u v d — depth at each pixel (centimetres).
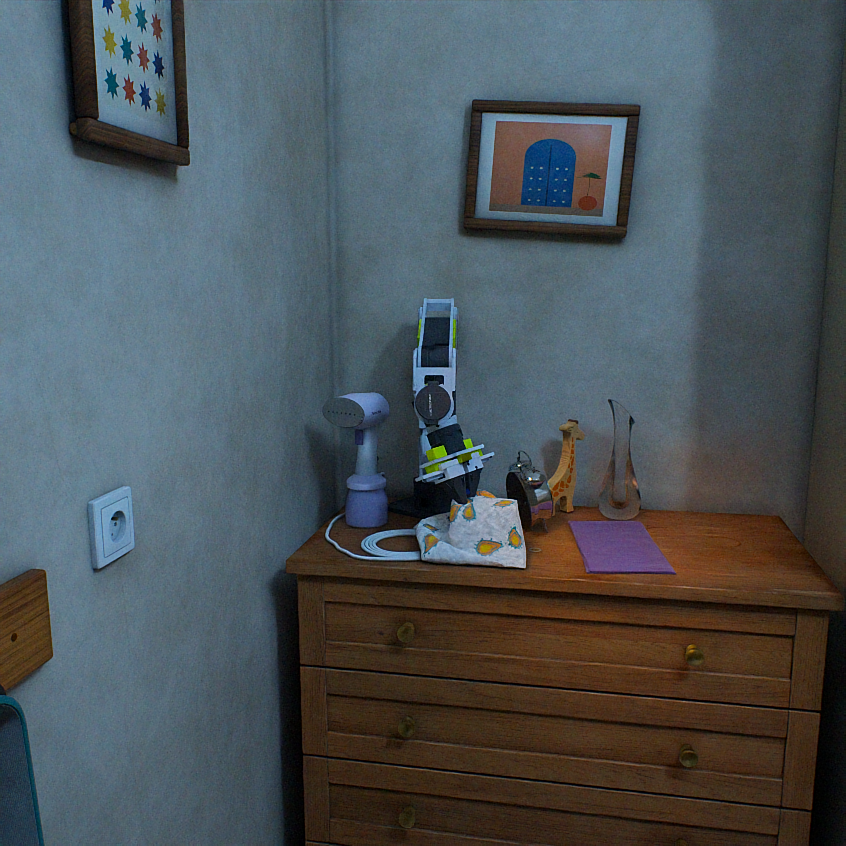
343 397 162.8
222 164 131.0
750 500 179.8
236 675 142.8
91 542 98.8
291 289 163.4
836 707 152.7
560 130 171.9
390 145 181.4
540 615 144.2
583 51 170.6
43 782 91.5
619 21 168.4
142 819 113.0
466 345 185.8
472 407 188.0
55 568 92.4
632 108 167.7
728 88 166.7
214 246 129.1
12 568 85.4
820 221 167.6
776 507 179.0
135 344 107.3
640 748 145.7
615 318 178.6
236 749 143.9
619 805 147.5
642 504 184.4
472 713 150.7
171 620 119.3
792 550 154.8
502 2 172.0
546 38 171.6
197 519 126.4
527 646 146.4
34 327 87.6
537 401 184.9
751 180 168.8
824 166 165.8
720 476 180.1
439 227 182.5
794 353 172.9
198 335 124.7
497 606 145.4
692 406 178.7
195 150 121.9
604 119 169.8
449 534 151.2
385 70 178.9
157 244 112.0
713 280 173.5
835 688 153.7
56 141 90.2
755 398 176.0
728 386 176.6
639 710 143.8
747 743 141.8
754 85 165.7
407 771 154.5
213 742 134.6
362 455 168.8
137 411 108.3
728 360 175.7
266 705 157.3
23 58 84.5
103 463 101.0
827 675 158.8
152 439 112.4
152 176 110.2
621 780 146.6
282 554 163.2
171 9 108.9
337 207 186.0
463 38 174.7
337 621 152.7
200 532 127.5
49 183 89.2
